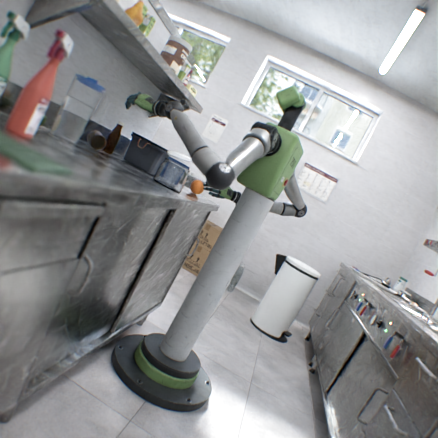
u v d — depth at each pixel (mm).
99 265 1112
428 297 2961
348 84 3961
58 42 772
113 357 1664
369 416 1466
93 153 1290
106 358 1667
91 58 1372
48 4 964
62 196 642
